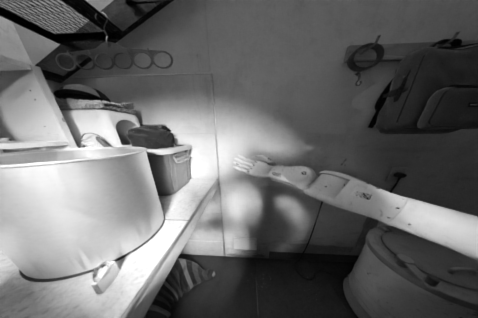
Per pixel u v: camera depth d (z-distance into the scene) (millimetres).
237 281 857
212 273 901
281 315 697
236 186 795
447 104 403
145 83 618
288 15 503
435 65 424
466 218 195
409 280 488
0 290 226
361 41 518
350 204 266
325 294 786
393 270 526
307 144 678
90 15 435
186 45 560
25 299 213
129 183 273
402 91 476
